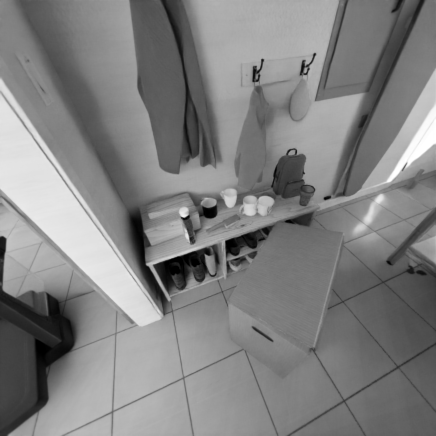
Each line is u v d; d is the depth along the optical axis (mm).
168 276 1319
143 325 1132
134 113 811
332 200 1753
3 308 786
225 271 1257
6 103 376
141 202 1087
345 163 1508
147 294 960
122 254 746
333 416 825
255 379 930
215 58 791
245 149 1021
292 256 812
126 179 974
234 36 768
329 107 1134
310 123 1157
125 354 1037
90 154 754
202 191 1189
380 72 1108
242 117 986
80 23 610
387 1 875
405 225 1586
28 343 939
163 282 1135
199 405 875
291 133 1154
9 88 374
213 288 1283
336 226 1623
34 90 487
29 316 877
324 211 1766
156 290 1210
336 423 810
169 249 979
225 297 1234
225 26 739
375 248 1439
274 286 725
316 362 964
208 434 809
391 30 973
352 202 1835
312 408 846
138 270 904
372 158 1441
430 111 1479
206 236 1029
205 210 1088
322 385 900
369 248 1442
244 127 969
